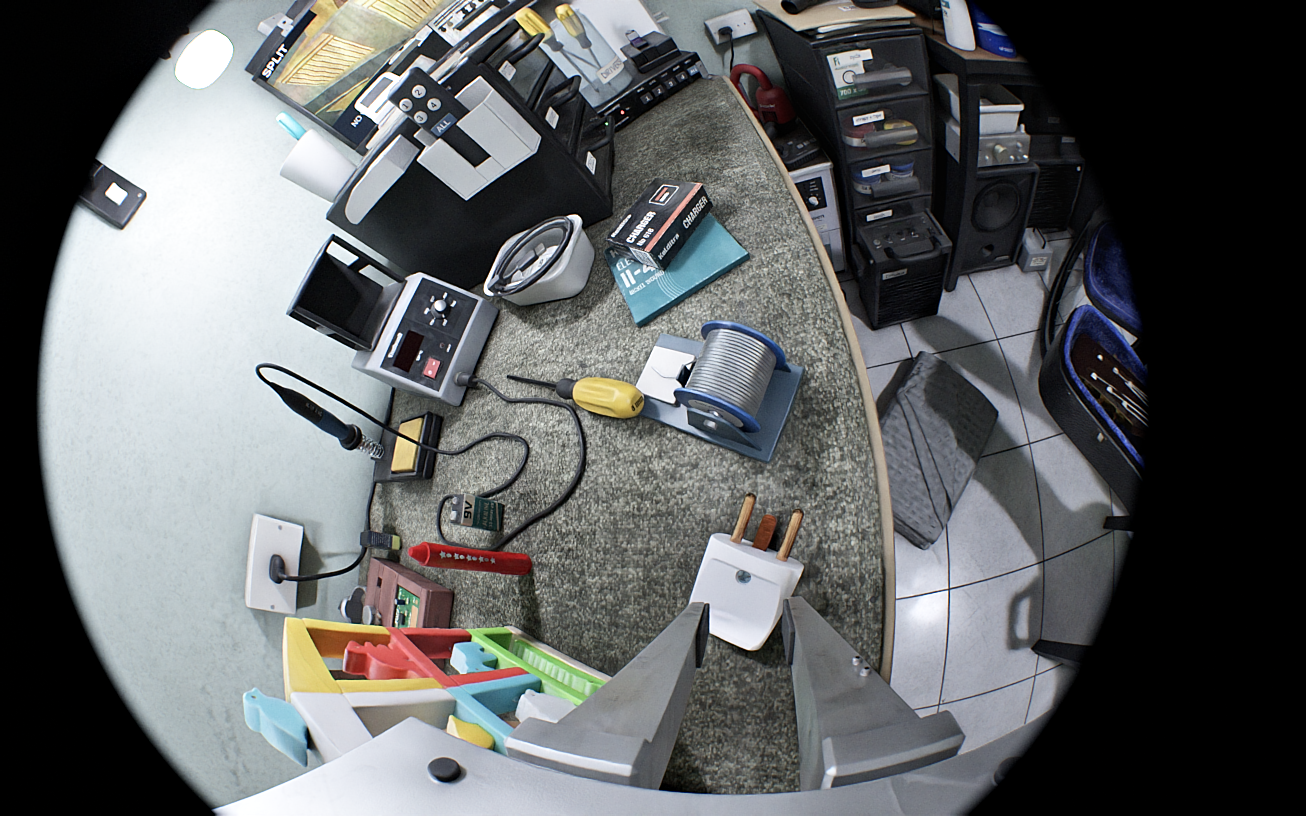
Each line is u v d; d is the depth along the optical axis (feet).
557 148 1.033
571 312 1.224
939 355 2.444
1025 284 1.904
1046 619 1.066
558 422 1.083
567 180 1.150
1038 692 0.785
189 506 0.886
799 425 0.706
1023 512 1.577
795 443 0.699
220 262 1.086
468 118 0.829
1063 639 0.835
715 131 1.174
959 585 1.776
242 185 1.137
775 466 0.707
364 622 1.083
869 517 0.563
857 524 0.573
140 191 0.603
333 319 1.329
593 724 0.222
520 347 1.312
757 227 0.926
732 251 0.919
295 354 1.429
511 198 1.223
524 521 1.024
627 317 1.077
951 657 1.565
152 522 0.715
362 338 1.396
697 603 0.484
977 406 1.896
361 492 1.619
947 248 1.823
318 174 1.043
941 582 1.888
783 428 0.711
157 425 0.809
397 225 1.309
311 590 1.270
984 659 1.351
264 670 0.934
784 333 0.789
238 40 0.796
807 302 0.777
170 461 0.844
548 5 1.416
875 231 2.226
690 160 1.186
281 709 0.255
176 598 0.714
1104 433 0.495
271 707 0.246
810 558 0.602
